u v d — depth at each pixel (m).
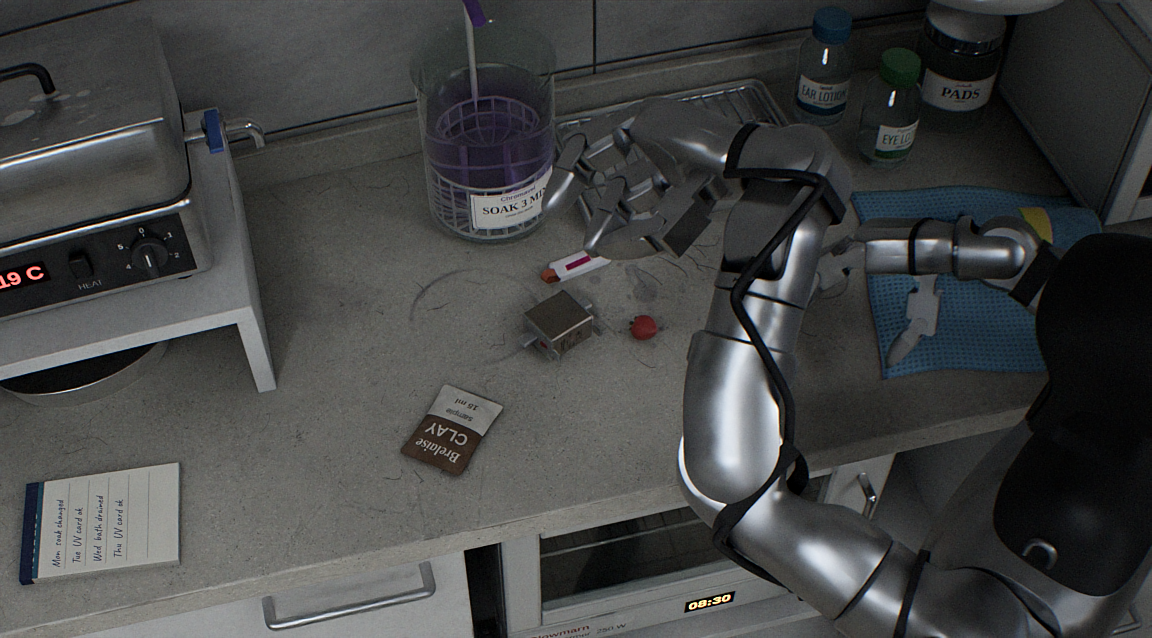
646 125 0.824
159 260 1.096
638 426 1.148
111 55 1.038
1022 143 1.269
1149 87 1.033
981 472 0.836
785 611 1.489
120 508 1.170
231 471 1.185
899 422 1.112
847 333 1.170
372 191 1.350
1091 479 0.730
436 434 1.161
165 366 1.263
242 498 1.168
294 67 1.271
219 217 1.183
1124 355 0.626
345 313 1.265
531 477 1.136
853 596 0.758
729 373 0.771
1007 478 0.794
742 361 0.767
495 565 1.397
